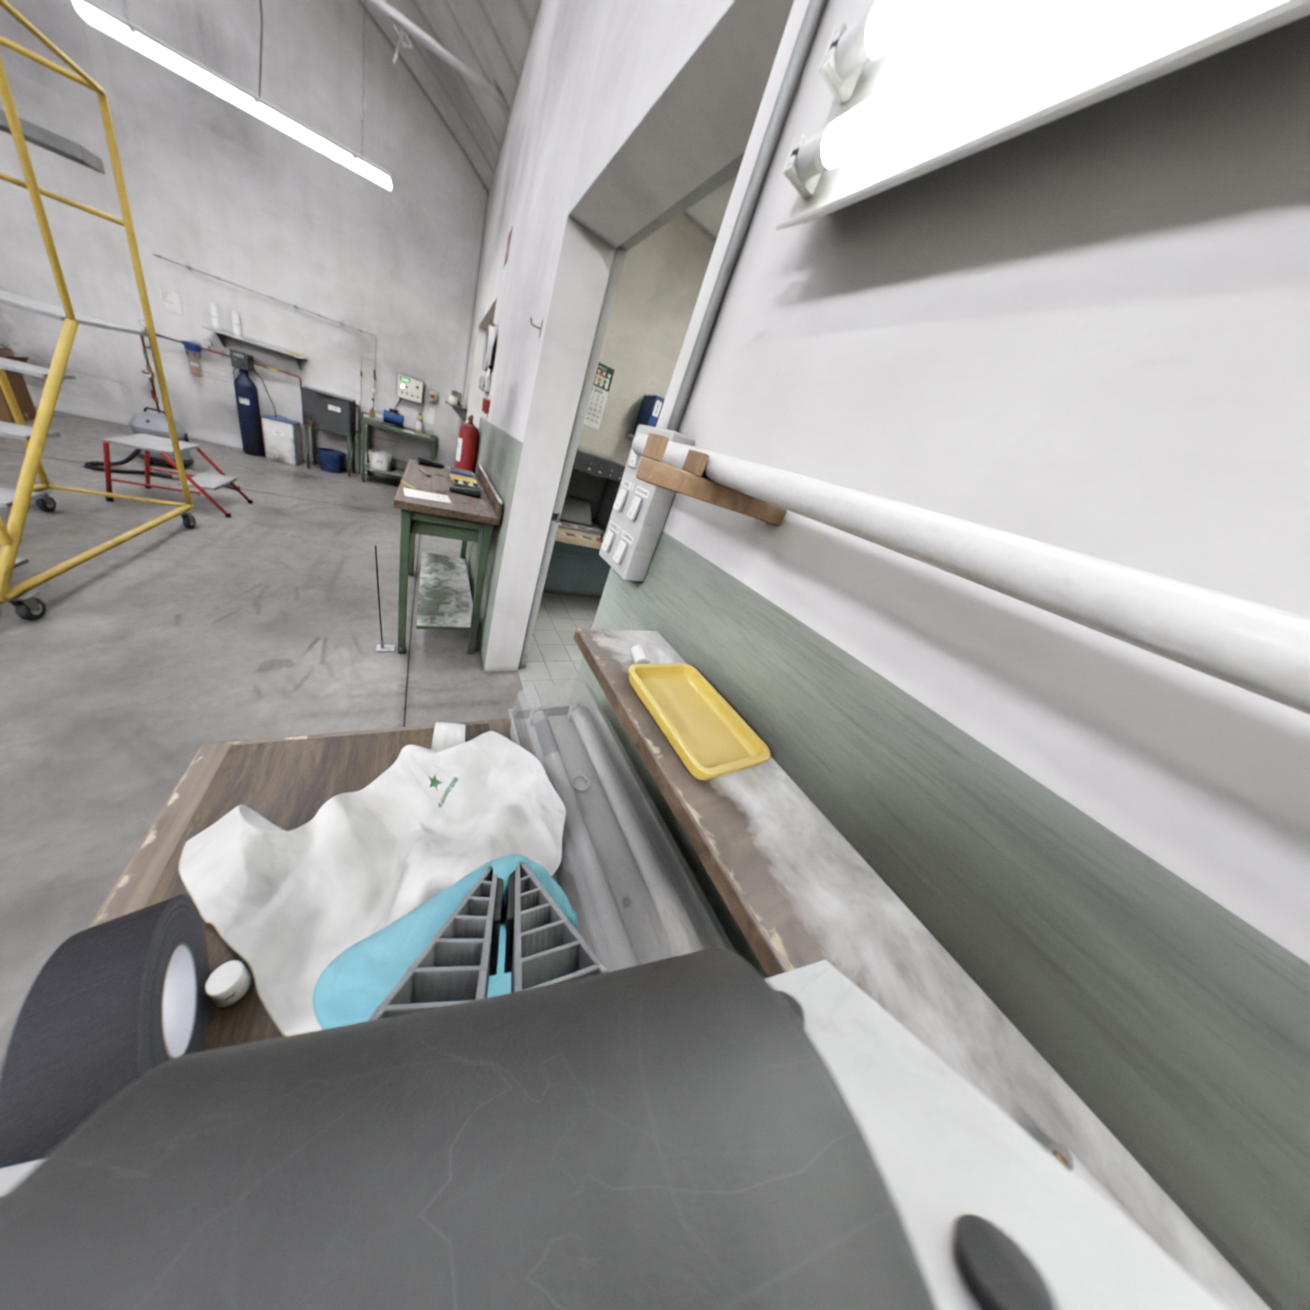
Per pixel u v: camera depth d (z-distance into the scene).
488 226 3.647
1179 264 0.173
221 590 1.886
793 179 0.310
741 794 0.324
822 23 0.359
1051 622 0.213
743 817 0.301
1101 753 0.193
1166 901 0.170
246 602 1.872
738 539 0.446
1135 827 0.180
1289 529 0.148
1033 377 0.222
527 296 1.623
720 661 0.464
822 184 0.311
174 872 0.313
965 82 0.201
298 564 2.361
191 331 3.470
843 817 0.318
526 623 1.994
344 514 3.367
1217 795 0.160
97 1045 0.165
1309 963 0.138
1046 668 0.214
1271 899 0.146
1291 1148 0.137
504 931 0.111
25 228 2.748
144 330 3.272
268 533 2.589
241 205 3.194
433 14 2.501
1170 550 0.176
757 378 0.427
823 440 0.352
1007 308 0.233
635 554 0.588
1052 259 0.214
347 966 0.182
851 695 0.319
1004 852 0.225
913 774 0.274
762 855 0.273
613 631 0.534
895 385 0.295
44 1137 0.148
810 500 0.225
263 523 2.697
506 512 1.705
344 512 3.410
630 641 0.523
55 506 1.989
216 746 0.424
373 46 3.030
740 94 0.607
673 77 0.618
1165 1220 0.152
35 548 1.683
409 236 3.807
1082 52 0.176
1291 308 0.147
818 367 0.358
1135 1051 0.174
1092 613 0.124
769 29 0.502
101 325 1.566
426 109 3.365
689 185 0.856
